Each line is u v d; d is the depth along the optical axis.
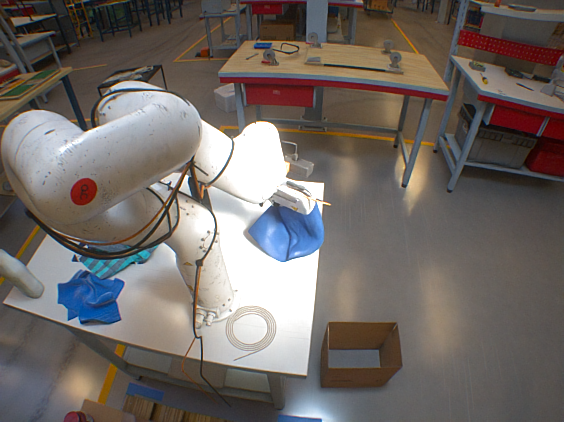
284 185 0.698
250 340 0.680
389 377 1.221
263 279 0.791
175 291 0.765
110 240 0.377
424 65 1.925
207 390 1.202
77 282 0.745
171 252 0.849
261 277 0.795
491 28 2.209
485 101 1.629
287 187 0.695
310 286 0.775
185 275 0.591
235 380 1.213
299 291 0.766
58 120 0.254
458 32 1.905
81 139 0.226
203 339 0.680
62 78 2.221
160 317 0.714
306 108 2.738
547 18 1.503
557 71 1.526
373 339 1.384
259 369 0.635
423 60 2.004
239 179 0.478
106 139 0.242
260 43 2.116
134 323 0.700
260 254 0.844
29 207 0.302
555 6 1.847
